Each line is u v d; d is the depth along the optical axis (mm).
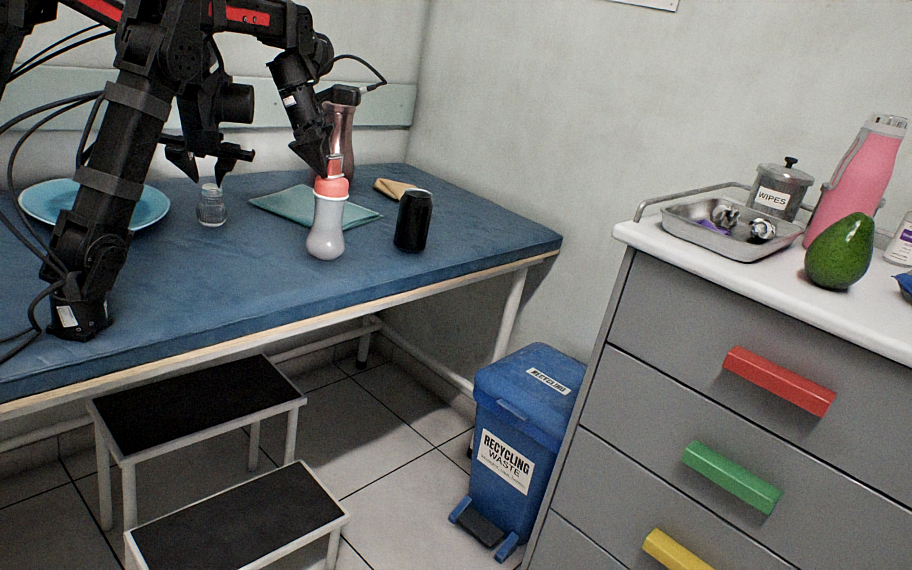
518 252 1386
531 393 1352
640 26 1318
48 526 1300
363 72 1650
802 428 790
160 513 1379
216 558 1114
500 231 1428
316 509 1259
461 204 1564
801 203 1127
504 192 1656
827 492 783
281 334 1004
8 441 1219
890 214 1077
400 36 1690
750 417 833
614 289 941
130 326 807
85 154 750
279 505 1250
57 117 1162
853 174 895
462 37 1657
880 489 742
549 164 1542
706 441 883
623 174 1409
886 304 797
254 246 1104
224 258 1040
